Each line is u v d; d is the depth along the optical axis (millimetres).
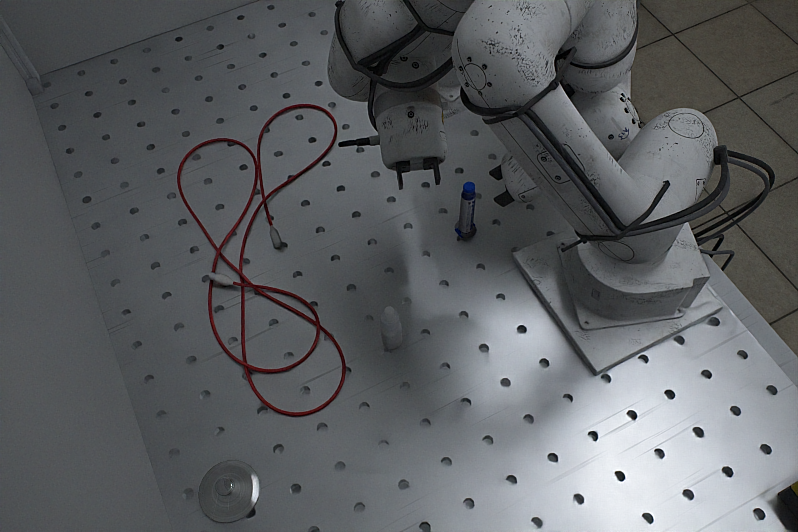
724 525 751
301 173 1004
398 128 778
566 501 768
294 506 772
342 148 1030
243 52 1138
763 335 865
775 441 795
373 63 719
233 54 1136
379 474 788
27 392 522
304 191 992
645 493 770
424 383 841
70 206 989
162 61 1132
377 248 940
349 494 777
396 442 806
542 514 761
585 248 828
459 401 829
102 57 1140
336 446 805
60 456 530
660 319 856
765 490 768
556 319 873
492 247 936
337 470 803
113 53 1145
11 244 647
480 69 554
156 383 850
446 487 778
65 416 582
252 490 775
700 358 848
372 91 777
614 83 721
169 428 821
